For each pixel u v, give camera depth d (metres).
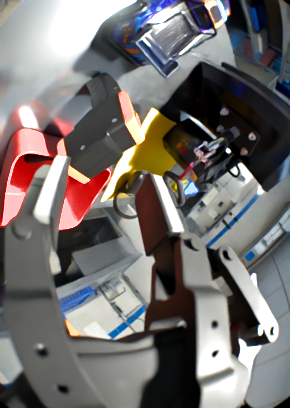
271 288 1.533
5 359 0.281
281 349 0.467
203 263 0.051
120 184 0.486
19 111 0.153
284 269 1.578
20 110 0.153
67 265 1.933
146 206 0.079
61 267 1.850
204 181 0.454
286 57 0.460
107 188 0.456
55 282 1.628
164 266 0.060
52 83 0.158
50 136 0.212
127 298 2.066
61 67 0.145
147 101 0.303
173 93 0.326
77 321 1.389
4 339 0.407
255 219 2.652
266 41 0.608
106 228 2.502
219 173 0.456
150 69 0.236
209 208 3.213
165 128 0.417
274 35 0.480
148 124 0.363
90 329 1.389
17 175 0.223
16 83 0.118
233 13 0.489
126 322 1.671
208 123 0.417
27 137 0.159
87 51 0.146
